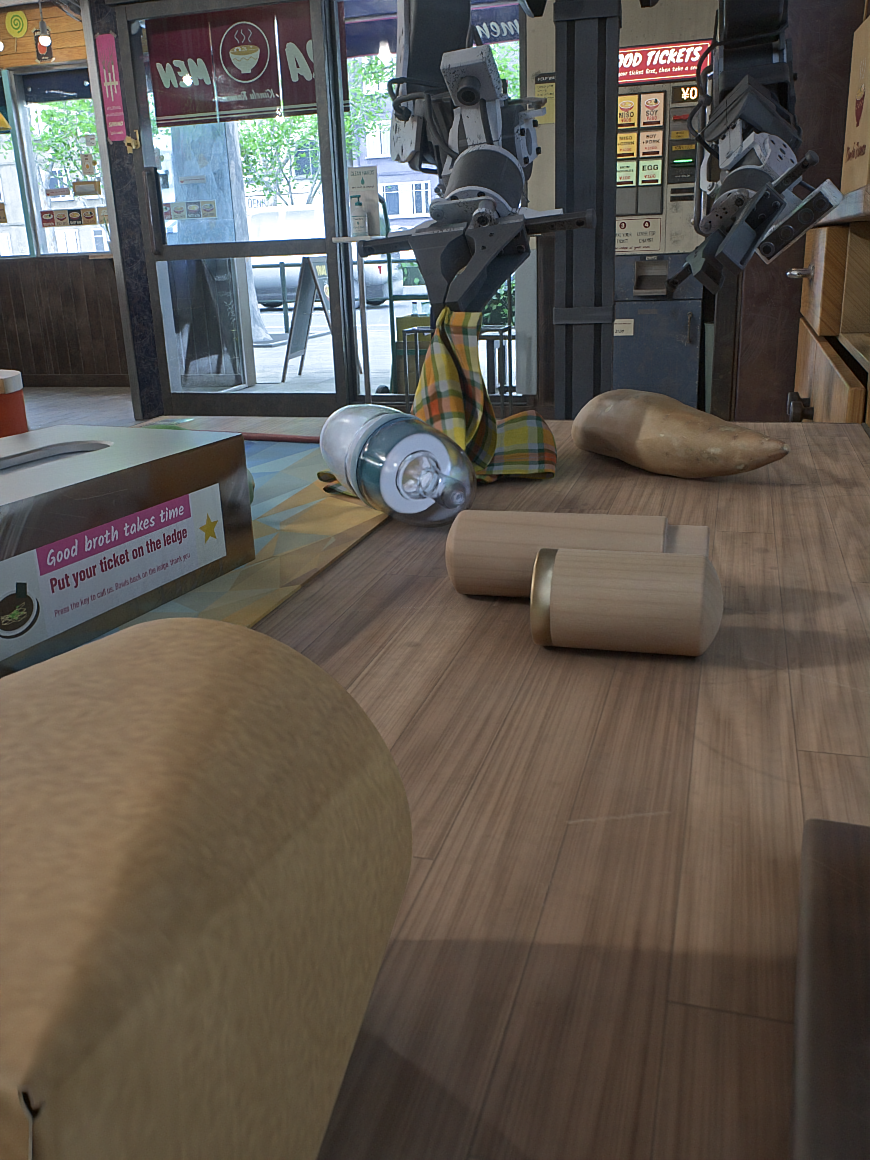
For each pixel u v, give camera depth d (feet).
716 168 14.508
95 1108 0.323
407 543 1.833
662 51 13.145
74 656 0.608
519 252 2.308
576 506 2.044
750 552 1.700
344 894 0.540
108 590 1.421
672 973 0.731
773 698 1.159
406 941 0.776
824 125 5.702
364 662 1.308
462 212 2.339
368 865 0.577
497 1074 0.648
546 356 16.070
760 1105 0.616
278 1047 0.464
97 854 0.406
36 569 1.296
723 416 6.369
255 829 0.467
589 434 2.398
